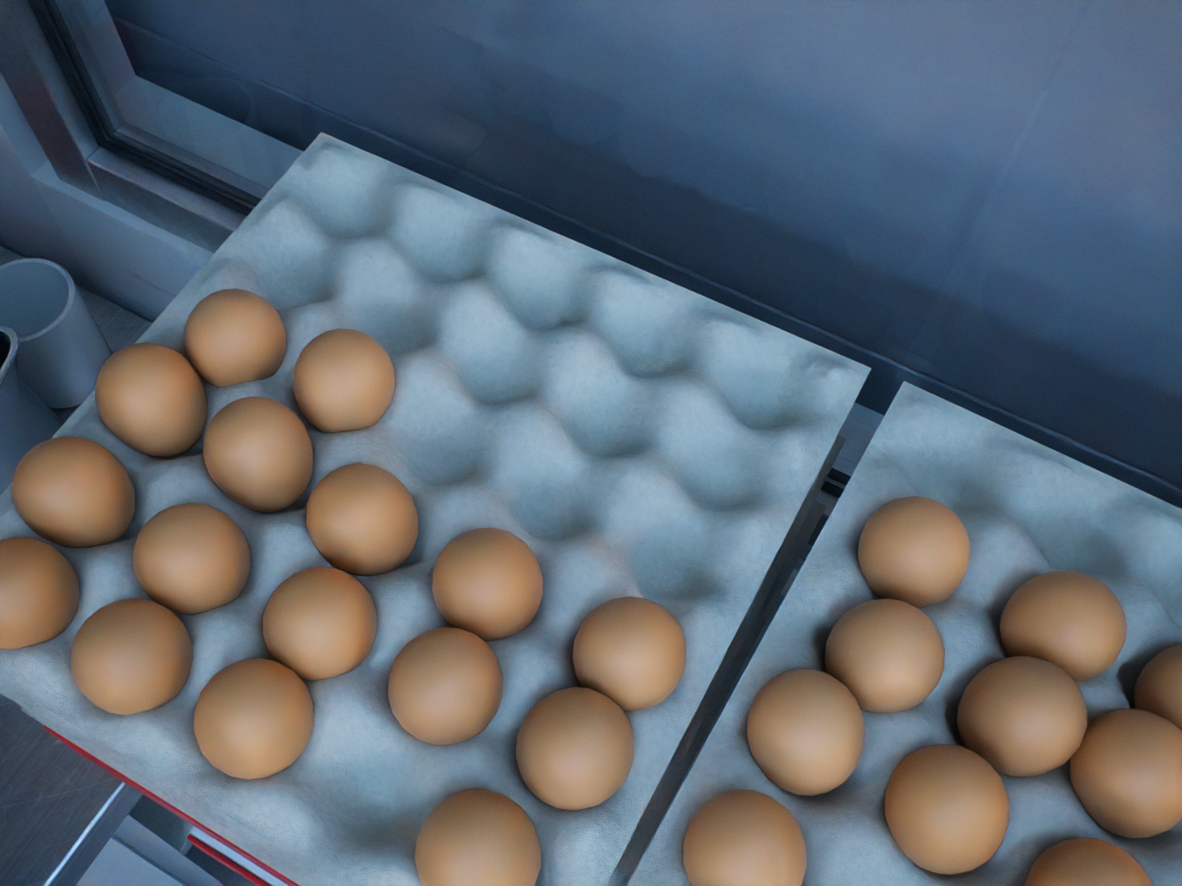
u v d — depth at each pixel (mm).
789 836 430
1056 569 538
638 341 590
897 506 494
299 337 561
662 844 456
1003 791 441
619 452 565
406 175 617
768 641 496
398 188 607
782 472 533
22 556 477
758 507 526
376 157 623
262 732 446
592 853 449
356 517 487
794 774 451
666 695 472
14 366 741
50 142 877
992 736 457
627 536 526
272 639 470
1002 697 455
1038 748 449
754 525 513
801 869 434
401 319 595
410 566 523
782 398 573
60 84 823
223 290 545
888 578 490
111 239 940
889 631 463
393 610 494
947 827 431
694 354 573
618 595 505
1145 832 450
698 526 527
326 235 608
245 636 489
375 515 489
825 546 517
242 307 536
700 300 580
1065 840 441
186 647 478
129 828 996
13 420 739
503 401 580
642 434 556
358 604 475
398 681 459
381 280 584
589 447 566
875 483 524
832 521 523
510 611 478
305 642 464
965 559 490
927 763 443
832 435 544
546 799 453
